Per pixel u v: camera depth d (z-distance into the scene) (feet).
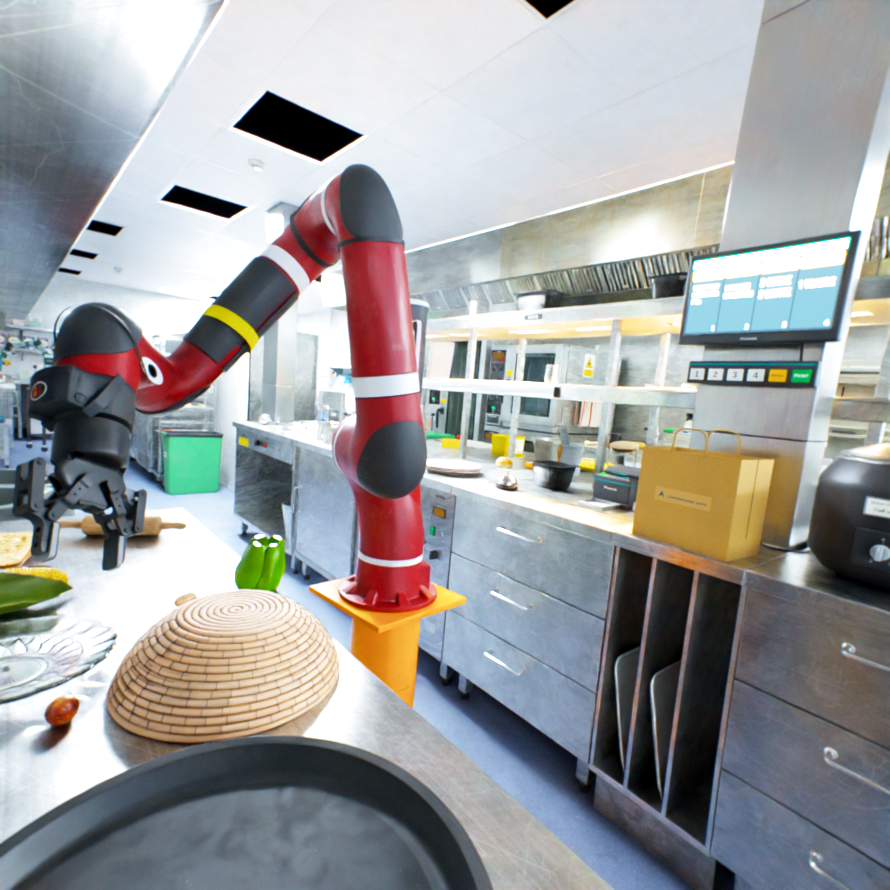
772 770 3.958
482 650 6.339
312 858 1.267
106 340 2.113
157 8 0.370
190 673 1.706
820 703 3.713
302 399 19.254
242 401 17.880
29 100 0.520
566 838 4.984
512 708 5.977
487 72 7.288
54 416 1.999
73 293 28.295
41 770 1.501
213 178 12.058
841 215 4.428
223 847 1.281
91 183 0.729
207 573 3.002
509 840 1.373
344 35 6.803
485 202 12.040
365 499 3.405
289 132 9.526
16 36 0.424
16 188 0.788
